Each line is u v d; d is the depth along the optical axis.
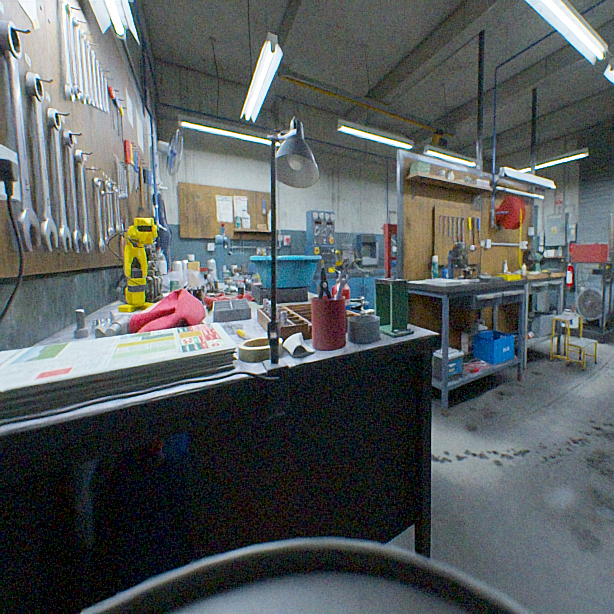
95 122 1.309
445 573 0.242
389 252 3.172
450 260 2.893
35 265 0.772
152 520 0.977
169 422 0.536
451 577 0.239
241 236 4.587
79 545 1.050
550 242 6.773
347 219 5.751
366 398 0.819
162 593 0.235
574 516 1.540
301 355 0.687
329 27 3.433
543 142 6.968
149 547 0.976
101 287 1.353
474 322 3.446
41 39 0.856
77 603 0.867
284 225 5.048
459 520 1.519
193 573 0.243
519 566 1.294
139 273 1.120
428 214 3.096
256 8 3.165
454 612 0.233
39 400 0.448
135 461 1.012
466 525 1.491
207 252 4.404
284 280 1.444
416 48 3.769
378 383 0.841
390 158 6.217
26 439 0.409
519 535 1.437
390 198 6.333
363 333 0.785
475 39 3.634
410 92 4.809
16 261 0.692
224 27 3.426
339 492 0.783
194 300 0.891
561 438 2.194
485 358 3.081
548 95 4.918
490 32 3.521
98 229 1.286
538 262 4.114
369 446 0.833
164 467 0.999
